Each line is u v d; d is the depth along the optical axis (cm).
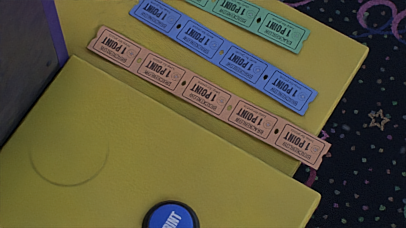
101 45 97.1
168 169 90.1
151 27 98.2
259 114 94.3
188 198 89.0
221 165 90.3
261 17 98.4
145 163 90.3
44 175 89.9
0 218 88.2
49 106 92.6
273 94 95.0
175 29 97.9
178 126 91.8
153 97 95.2
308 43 97.6
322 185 187.0
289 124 93.8
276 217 88.3
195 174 89.9
